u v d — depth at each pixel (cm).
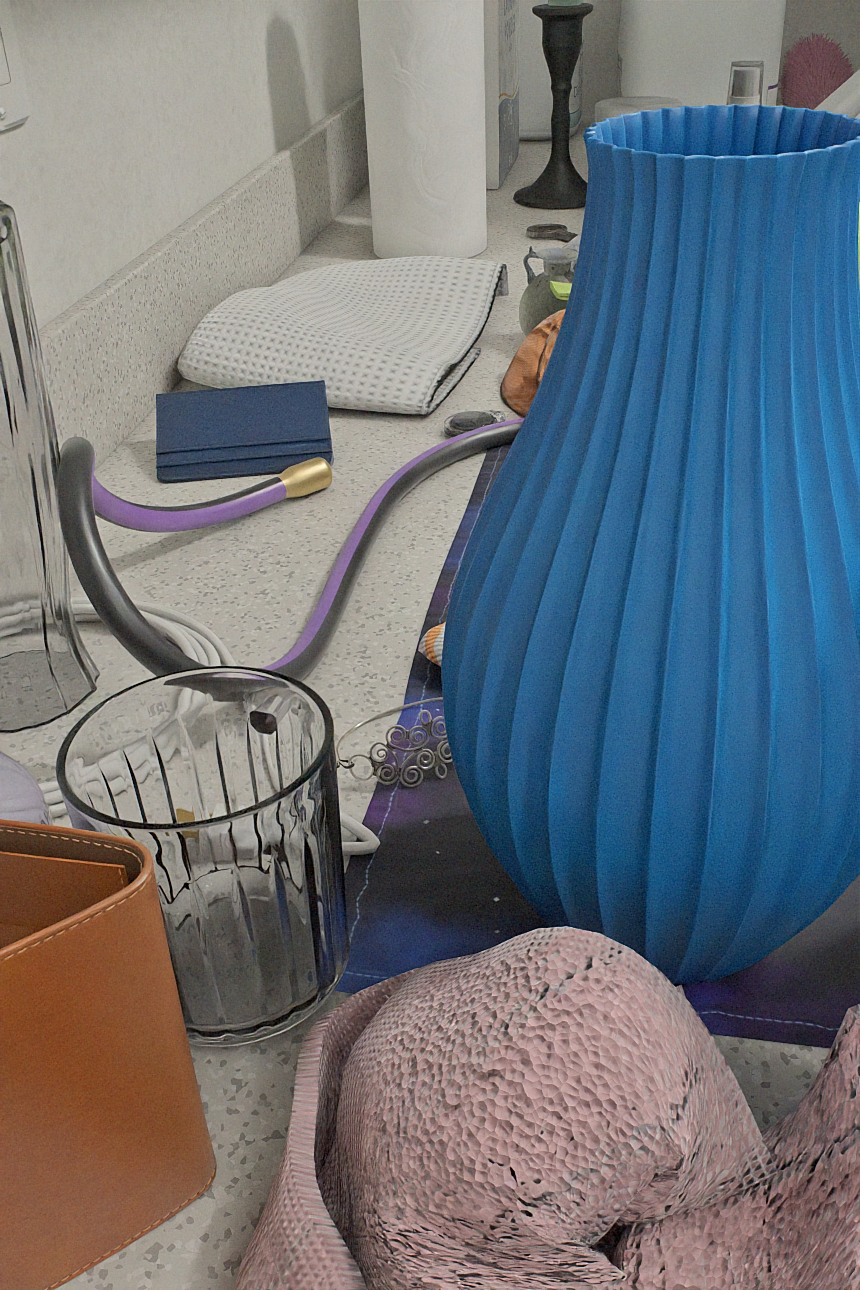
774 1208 27.8
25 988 26.3
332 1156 31.7
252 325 81.2
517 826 33.1
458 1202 25.9
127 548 65.2
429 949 40.1
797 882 31.6
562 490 29.9
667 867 31.3
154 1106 30.4
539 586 30.5
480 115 104.6
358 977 39.3
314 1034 33.8
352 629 57.3
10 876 29.3
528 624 30.8
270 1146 34.3
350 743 49.9
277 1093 35.8
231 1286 31.0
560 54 118.3
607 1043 26.8
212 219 90.4
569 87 120.8
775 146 30.2
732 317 26.8
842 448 28.5
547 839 32.7
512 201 127.0
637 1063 26.8
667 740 29.3
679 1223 27.9
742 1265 27.3
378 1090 29.1
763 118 30.0
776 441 27.8
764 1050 36.3
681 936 33.6
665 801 30.1
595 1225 27.2
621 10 149.5
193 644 55.1
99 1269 31.5
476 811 35.9
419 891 42.4
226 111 96.4
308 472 68.6
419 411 77.7
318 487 69.3
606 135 29.2
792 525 28.2
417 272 94.9
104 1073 28.8
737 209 25.9
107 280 76.3
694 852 30.7
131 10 78.5
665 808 30.2
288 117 112.2
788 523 28.2
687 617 28.6
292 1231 28.2
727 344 27.0
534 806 32.4
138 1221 31.8
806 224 26.4
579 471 29.5
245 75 100.2
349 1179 29.5
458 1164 26.0
